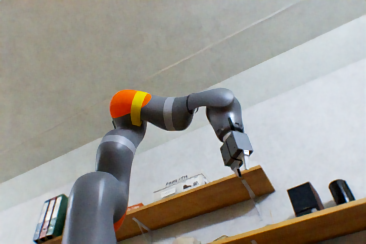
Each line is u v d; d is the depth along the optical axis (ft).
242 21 6.670
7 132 8.635
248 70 7.489
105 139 3.752
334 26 6.816
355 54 6.818
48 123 8.457
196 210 6.208
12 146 9.008
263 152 6.547
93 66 7.299
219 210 6.190
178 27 6.715
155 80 7.620
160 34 6.810
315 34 6.930
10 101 7.915
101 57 7.146
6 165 9.566
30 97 7.849
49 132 8.684
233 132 3.405
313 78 7.120
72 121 8.435
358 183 5.181
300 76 7.190
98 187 3.060
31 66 7.248
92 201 2.957
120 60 7.214
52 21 6.537
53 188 9.607
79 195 3.005
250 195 5.657
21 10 6.361
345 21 6.746
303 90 7.080
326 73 7.031
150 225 6.543
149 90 7.817
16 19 6.485
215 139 7.495
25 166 9.624
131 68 7.368
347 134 5.844
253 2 6.401
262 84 7.447
